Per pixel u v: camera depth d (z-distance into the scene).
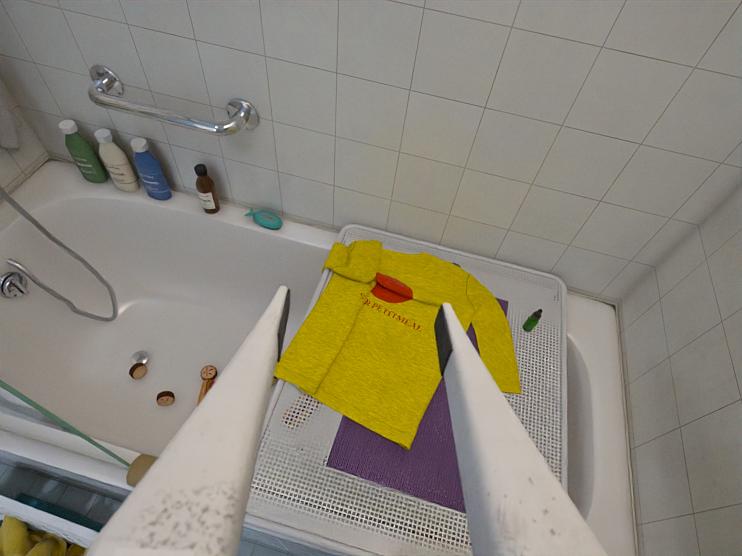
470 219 1.088
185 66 0.949
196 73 0.956
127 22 0.901
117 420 1.299
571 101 0.800
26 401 0.530
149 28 0.899
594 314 1.169
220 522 0.112
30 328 1.257
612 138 0.835
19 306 1.220
